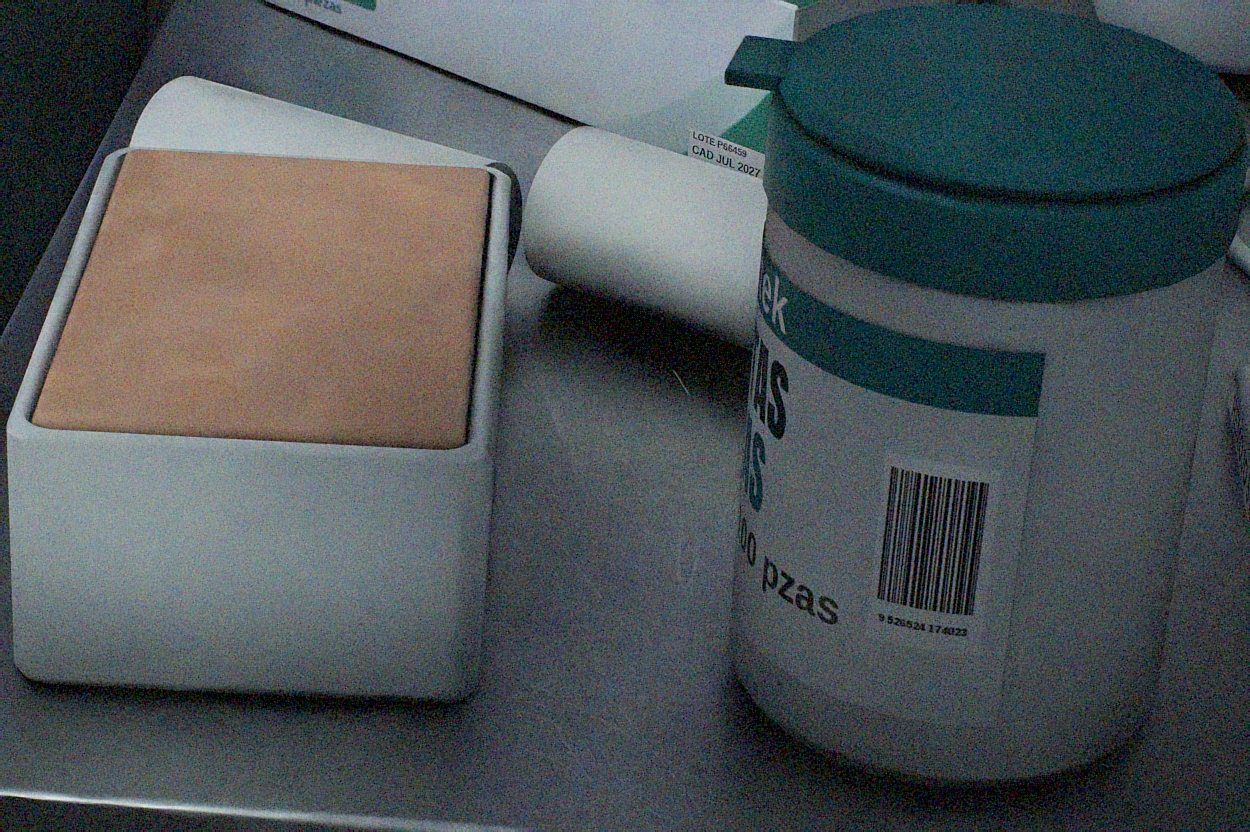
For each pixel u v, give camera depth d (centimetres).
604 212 93.7
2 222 142.6
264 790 73.1
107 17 163.2
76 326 77.7
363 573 74.7
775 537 74.3
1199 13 114.3
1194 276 70.4
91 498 73.8
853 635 73.3
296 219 83.9
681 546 84.1
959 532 71.2
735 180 93.2
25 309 94.1
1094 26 75.2
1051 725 74.0
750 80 72.0
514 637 79.6
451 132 107.8
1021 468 70.5
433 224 84.1
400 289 80.5
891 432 70.7
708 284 92.1
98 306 78.7
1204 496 88.2
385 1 113.2
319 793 73.1
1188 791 75.3
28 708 75.5
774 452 73.6
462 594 75.1
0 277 143.1
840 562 72.8
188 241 82.3
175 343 77.2
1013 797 74.6
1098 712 74.6
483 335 79.0
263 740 74.9
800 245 71.1
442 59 112.3
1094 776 75.6
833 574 73.0
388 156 93.8
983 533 71.2
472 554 74.7
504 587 81.7
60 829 72.8
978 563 71.5
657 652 79.4
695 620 80.8
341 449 73.4
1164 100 71.3
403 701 76.5
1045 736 74.1
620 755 75.2
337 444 73.8
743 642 76.9
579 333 94.9
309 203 84.9
